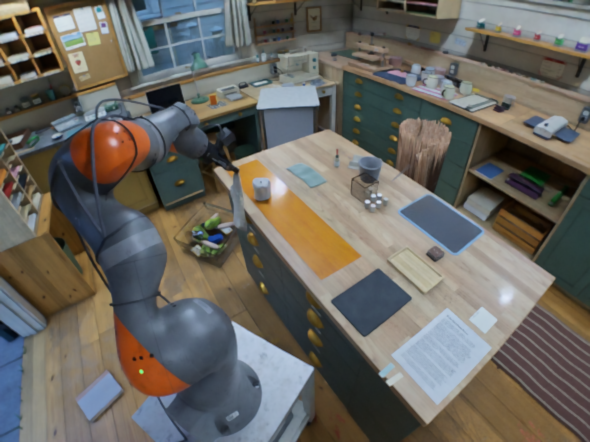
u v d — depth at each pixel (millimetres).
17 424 1292
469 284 895
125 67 2207
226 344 587
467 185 2256
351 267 977
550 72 1819
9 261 1486
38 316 1700
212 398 653
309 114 2082
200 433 682
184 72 2589
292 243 1066
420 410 635
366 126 2857
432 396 656
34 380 1471
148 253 545
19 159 1646
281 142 2220
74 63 1980
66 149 501
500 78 2071
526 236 1928
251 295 1947
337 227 1118
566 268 1669
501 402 1339
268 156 1517
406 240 1053
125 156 541
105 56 2081
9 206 1354
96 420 1337
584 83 1667
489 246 1008
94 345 1662
